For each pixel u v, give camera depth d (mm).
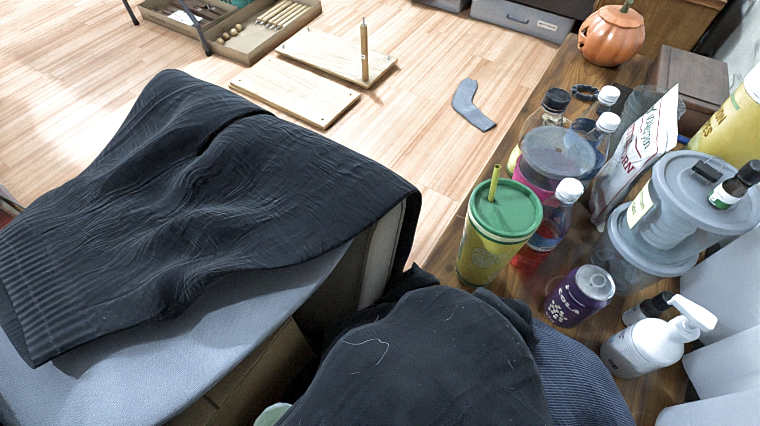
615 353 518
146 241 407
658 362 459
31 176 1468
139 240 416
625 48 916
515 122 868
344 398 288
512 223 475
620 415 393
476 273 573
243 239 398
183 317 393
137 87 1805
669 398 524
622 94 917
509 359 317
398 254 596
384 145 1564
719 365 445
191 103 490
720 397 386
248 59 1863
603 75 981
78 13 2265
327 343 414
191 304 385
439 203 1388
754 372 400
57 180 1455
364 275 472
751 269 439
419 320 348
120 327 351
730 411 356
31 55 1993
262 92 1722
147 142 466
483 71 1875
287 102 1679
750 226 413
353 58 1858
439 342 324
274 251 392
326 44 1934
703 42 1586
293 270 412
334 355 326
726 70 862
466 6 2276
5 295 373
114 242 425
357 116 1671
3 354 353
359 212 403
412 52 1972
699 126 813
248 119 475
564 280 531
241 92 1765
